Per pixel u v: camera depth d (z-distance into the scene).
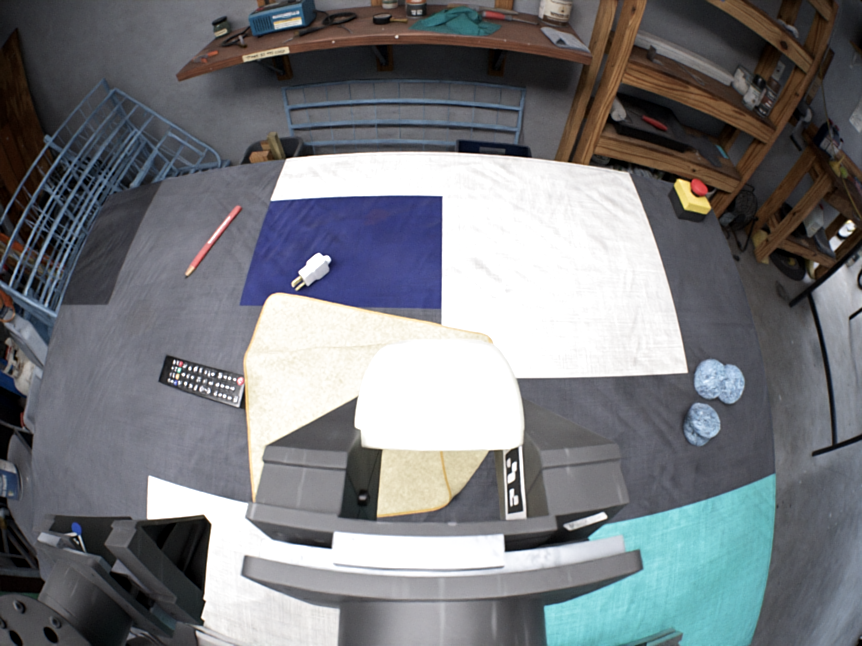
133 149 1.397
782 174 1.274
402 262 0.567
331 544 0.086
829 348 1.352
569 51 0.812
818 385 1.256
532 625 0.068
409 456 0.449
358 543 0.074
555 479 0.090
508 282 0.553
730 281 0.563
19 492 0.584
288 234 0.594
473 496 0.429
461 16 0.807
